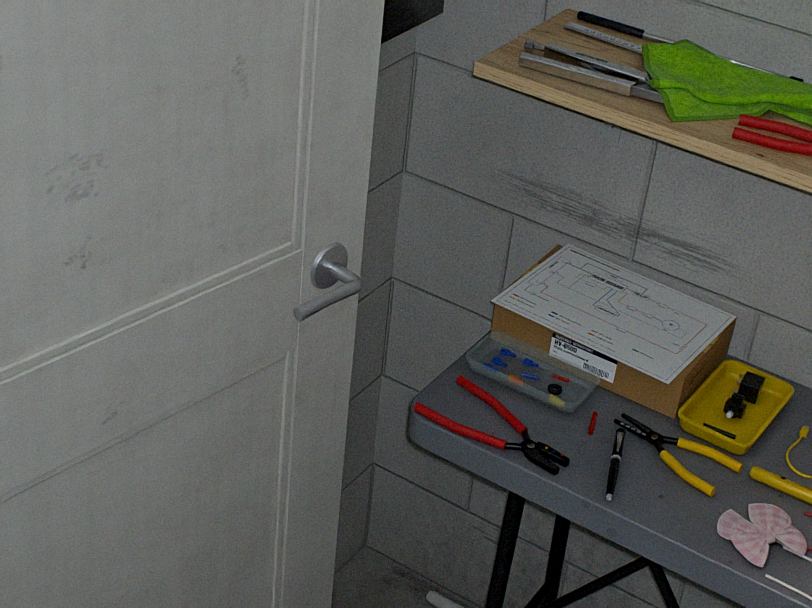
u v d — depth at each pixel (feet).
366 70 5.111
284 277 5.287
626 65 5.771
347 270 5.397
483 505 7.918
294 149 5.057
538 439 5.807
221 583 5.944
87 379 4.718
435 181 7.133
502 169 6.863
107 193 4.460
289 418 5.745
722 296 6.455
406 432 8.025
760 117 5.450
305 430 5.849
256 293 5.202
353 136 5.224
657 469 5.712
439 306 7.475
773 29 5.782
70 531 5.051
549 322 6.149
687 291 6.551
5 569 4.877
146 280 4.773
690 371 5.937
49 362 4.550
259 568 6.118
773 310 6.334
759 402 6.166
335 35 4.898
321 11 4.789
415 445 8.028
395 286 7.596
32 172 4.192
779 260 6.211
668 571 7.341
